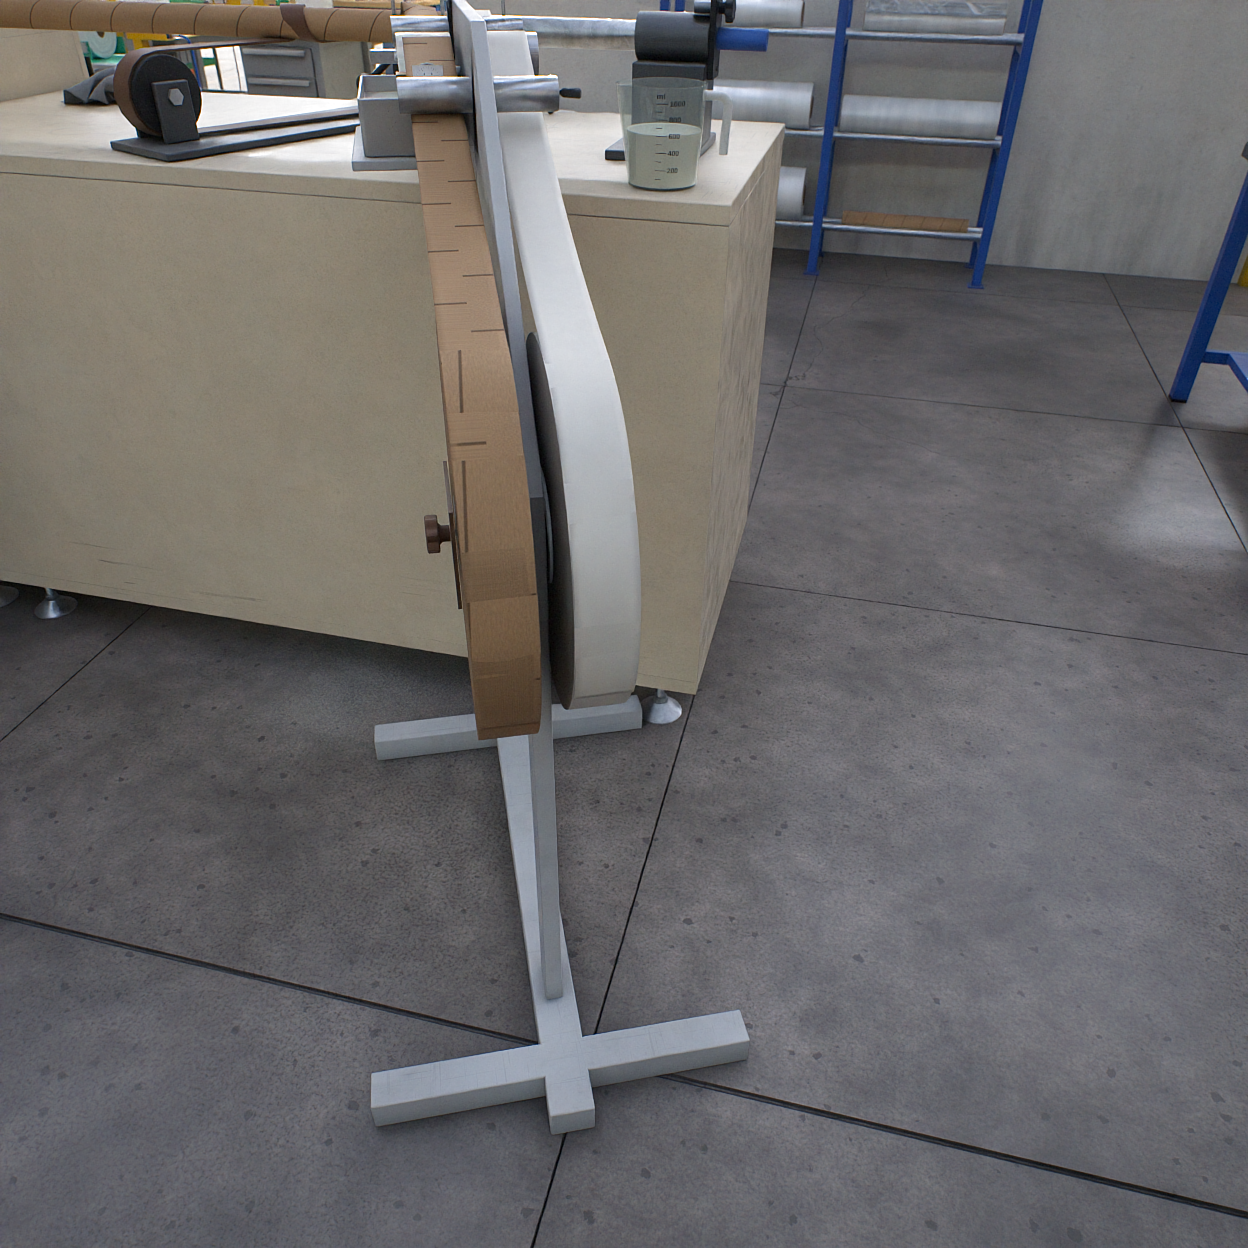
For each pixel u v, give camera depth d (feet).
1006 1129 4.382
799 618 7.571
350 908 5.313
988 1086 4.543
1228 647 7.333
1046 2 13.491
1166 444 10.191
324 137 5.808
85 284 5.645
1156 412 10.858
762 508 8.979
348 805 5.926
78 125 6.033
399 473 5.859
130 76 5.130
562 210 3.435
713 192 4.763
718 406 5.224
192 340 5.684
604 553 2.740
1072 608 7.727
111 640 7.237
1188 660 7.198
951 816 5.913
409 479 5.866
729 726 6.548
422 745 6.235
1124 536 8.646
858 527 8.718
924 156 14.888
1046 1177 4.217
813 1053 4.665
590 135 5.967
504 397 2.683
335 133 5.848
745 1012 4.836
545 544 3.098
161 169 5.141
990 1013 4.848
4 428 6.407
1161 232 14.701
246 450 6.036
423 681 6.893
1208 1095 4.521
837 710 6.694
